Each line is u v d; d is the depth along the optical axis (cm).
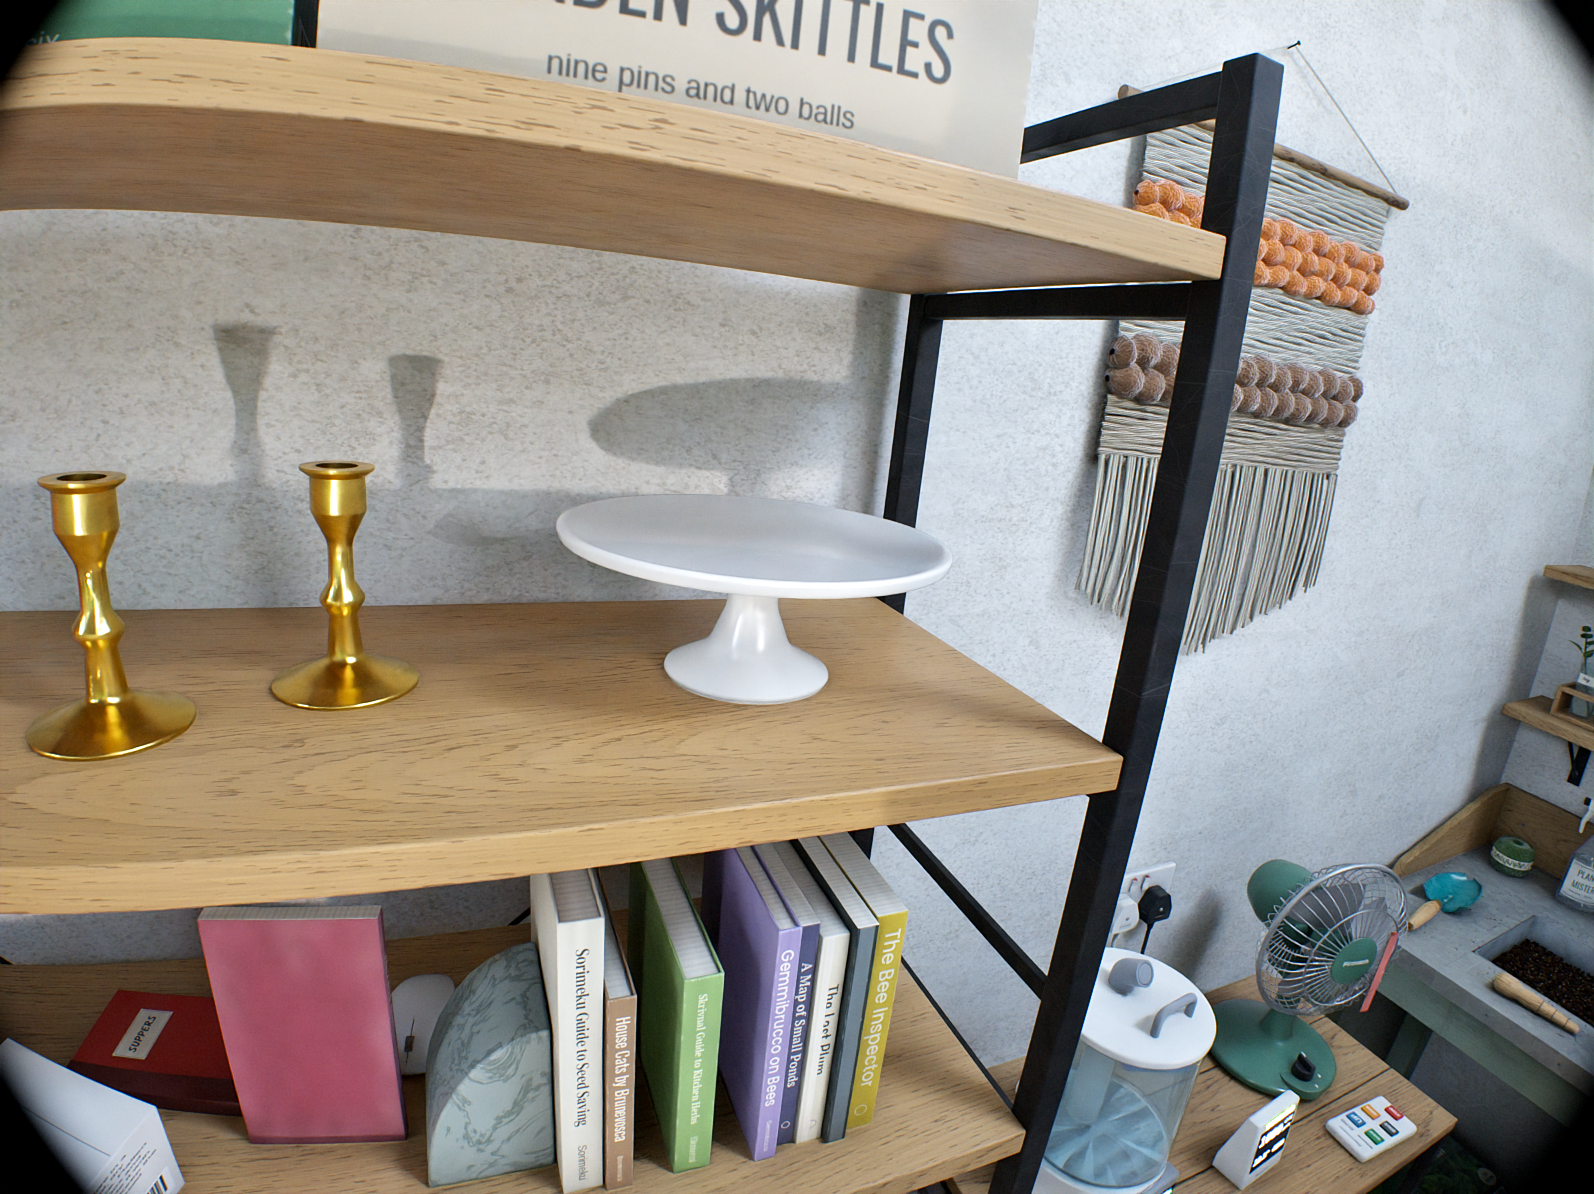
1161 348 86.9
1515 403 124.5
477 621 62.6
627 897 83.3
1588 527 144.5
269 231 56.1
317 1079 49.2
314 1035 48.3
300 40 32.8
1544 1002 106.6
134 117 25.4
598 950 46.2
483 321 63.7
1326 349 99.2
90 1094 42.1
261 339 57.9
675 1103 51.7
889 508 78.4
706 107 36.5
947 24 39.0
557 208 43.9
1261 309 93.0
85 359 53.3
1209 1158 95.9
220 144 30.3
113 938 64.2
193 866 31.2
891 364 78.4
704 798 41.1
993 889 104.1
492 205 44.3
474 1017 51.7
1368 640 123.1
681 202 39.2
